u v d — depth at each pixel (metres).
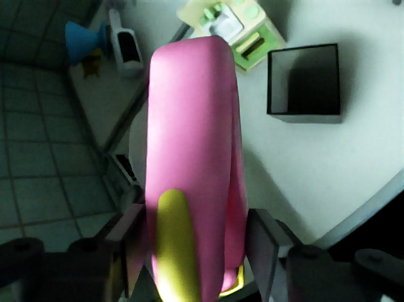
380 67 0.233
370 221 0.427
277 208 0.315
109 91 0.581
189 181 0.079
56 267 0.052
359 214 0.245
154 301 0.407
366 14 0.238
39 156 0.480
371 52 0.239
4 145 0.432
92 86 0.641
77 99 0.696
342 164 0.264
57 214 0.414
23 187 0.402
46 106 0.608
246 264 0.338
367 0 0.235
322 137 0.281
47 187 0.441
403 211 0.317
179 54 0.089
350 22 0.253
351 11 0.251
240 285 0.103
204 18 0.274
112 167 0.418
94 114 0.624
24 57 0.652
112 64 0.581
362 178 0.247
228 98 0.088
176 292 0.072
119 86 0.554
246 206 0.105
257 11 0.238
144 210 0.091
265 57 0.323
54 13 0.609
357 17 0.246
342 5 0.258
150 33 0.493
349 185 0.257
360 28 0.245
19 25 0.567
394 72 0.222
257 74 0.339
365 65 0.245
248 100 0.348
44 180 0.447
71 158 0.542
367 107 0.245
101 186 0.542
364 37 0.243
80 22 0.685
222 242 0.081
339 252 0.417
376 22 0.231
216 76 0.086
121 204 0.261
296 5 0.299
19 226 0.347
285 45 0.312
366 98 0.246
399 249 0.229
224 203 0.081
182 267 0.072
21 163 0.435
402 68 0.216
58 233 0.387
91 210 0.474
